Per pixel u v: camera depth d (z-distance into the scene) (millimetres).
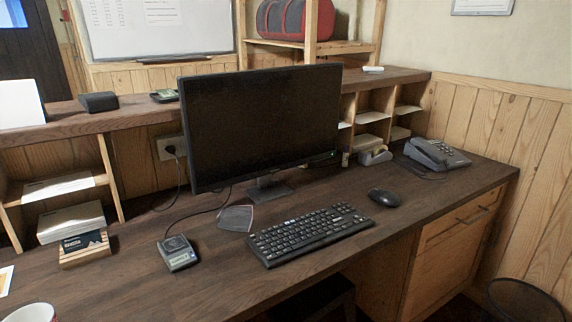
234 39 2091
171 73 1949
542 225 1263
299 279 743
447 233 1176
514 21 1190
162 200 1065
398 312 1236
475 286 1571
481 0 1256
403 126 1716
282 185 1142
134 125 858
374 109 1538
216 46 2031
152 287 721
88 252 788
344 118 1374
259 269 772
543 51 1137
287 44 1632
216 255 818
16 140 729
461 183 1170
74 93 3300
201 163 877
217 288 718
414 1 1505
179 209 1015
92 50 1681
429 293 1324
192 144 842
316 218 935
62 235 877
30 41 2970
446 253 1265
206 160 882
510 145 1294
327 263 791
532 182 1260
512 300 1432
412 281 1160
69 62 3184
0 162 835
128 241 870
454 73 1423
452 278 1415
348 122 1359
